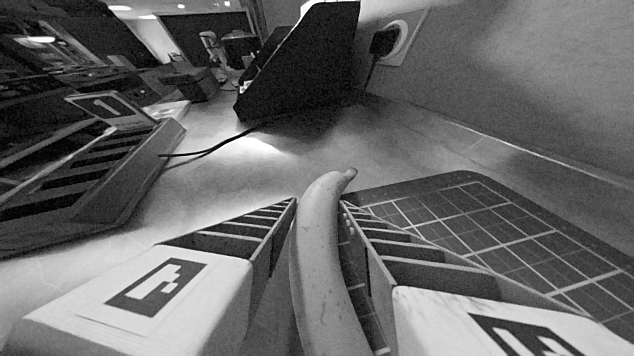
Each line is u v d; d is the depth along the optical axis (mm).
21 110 991
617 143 99
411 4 187
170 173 181
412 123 218
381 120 255
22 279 102
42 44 2713
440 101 191
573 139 113
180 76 363
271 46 409
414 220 113
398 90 244
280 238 66
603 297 76
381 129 231
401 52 211
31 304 91
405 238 59
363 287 85
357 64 319
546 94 118
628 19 85
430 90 198
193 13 1824
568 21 101
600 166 107
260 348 72
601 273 83
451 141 176
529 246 95
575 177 107
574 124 111
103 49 1610
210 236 54
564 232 100
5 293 96
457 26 154
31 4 942
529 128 131
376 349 68
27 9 916
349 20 202
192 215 132
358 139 212
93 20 1427
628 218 94
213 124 291
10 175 744
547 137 124
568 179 110
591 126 105
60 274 103
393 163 168
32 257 113
